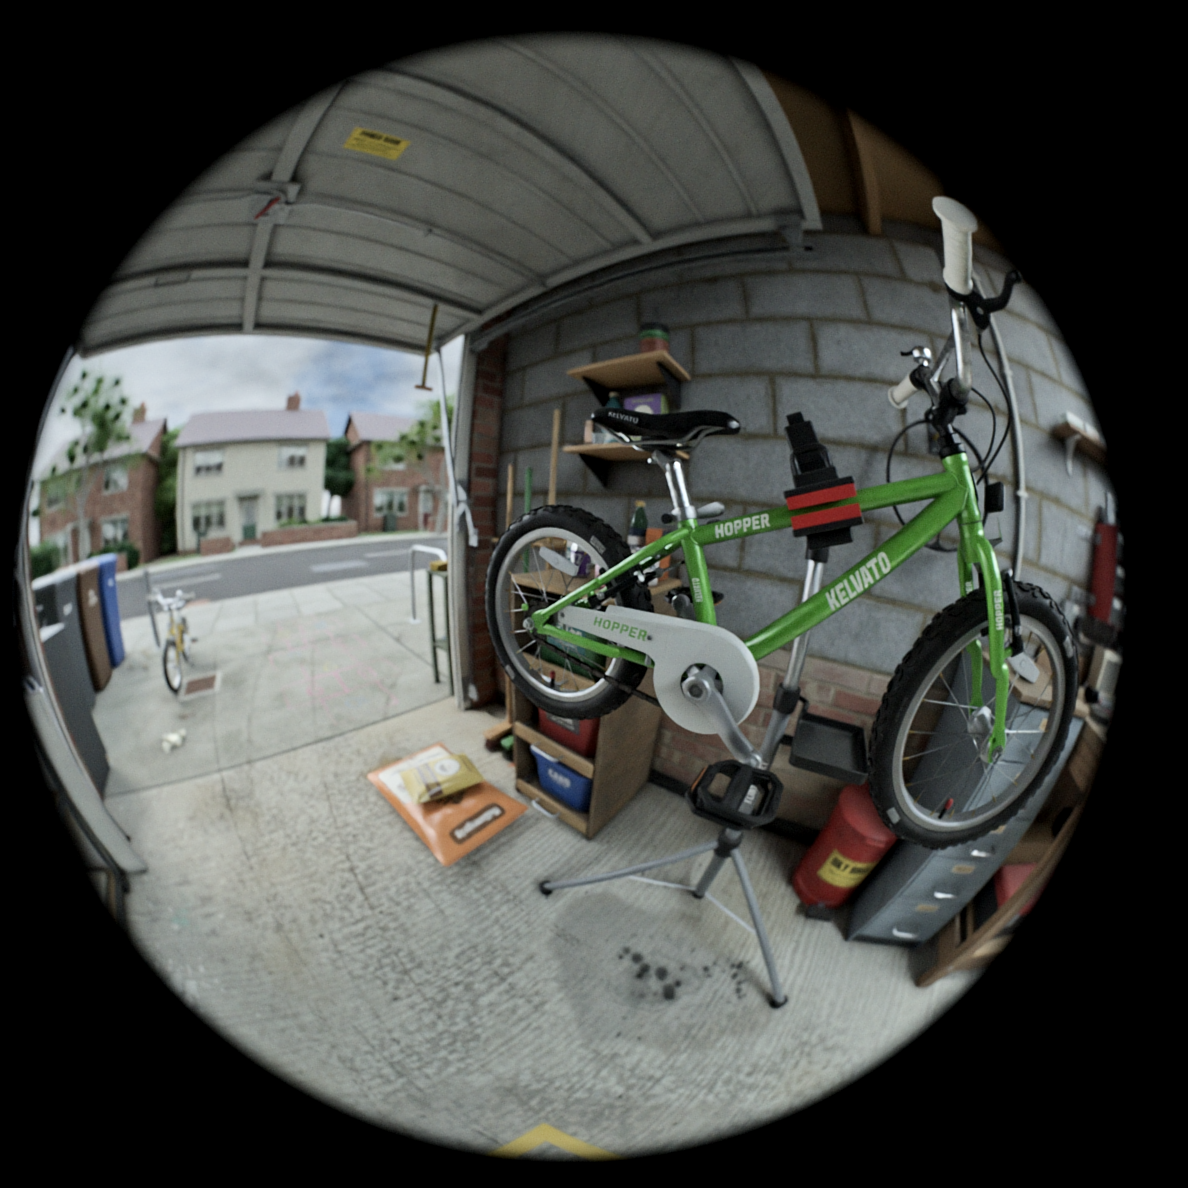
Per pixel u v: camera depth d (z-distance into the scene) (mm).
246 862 593
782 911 666
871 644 789
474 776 1176
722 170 339
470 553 1661
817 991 319
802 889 697
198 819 619
